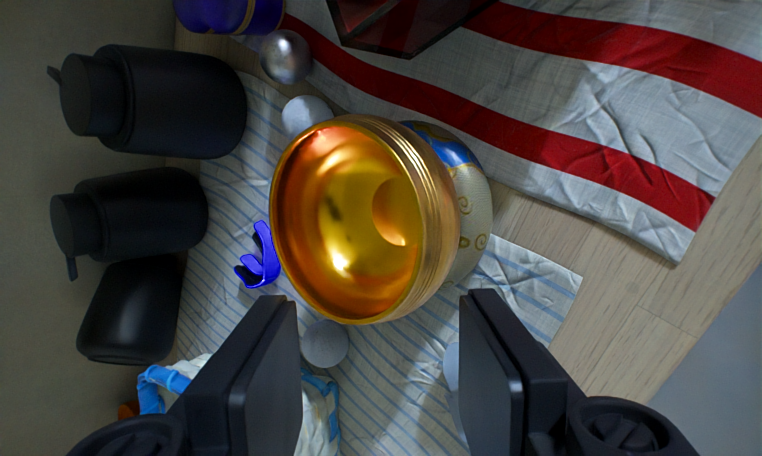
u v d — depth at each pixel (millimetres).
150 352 493
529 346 65
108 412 692
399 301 233
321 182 314
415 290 231
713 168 218
